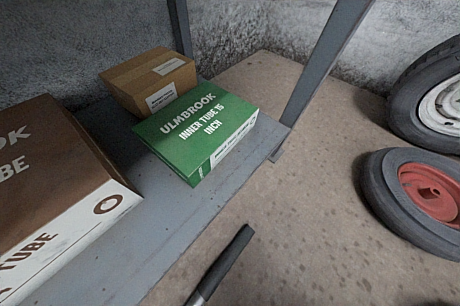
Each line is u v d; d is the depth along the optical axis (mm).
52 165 259
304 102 406
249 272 445
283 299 415
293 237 496
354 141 719
